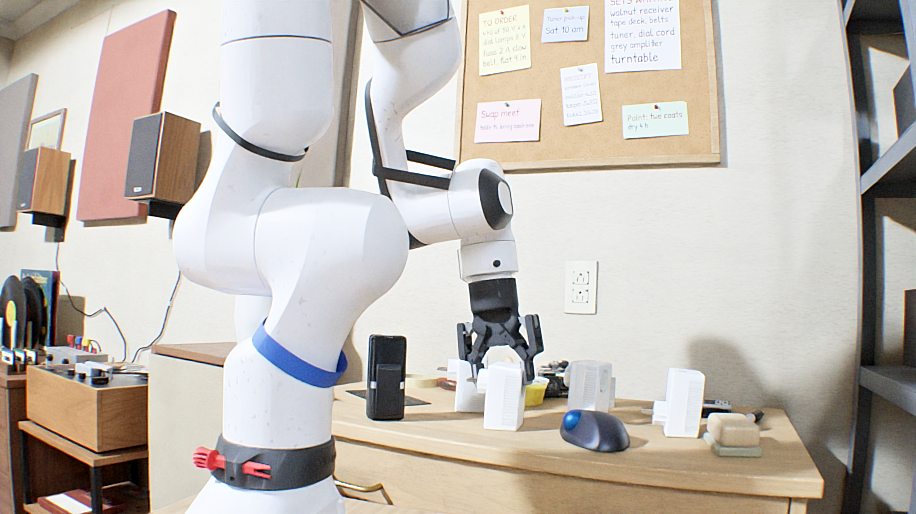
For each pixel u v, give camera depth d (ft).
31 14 8.345
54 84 7.792
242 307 4.289
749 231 3.642
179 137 5.536
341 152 4.990
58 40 7.941
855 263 3.330
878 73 3.318
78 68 7.462
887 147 3.277
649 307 3.885
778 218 3.566
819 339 3.392
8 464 4.492
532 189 4.312
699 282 3.757
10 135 8.120
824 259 3.419
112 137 6.527
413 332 4.632
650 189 3.946
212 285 1.811
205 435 3.865
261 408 1.644
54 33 8.058
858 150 3.211
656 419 2.734
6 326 6.162
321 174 4.973
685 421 2.647
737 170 3.703
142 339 6.133
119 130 6.468
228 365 1.703
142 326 6.147
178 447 3.988
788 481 1.925
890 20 3.225
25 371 4.908
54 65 7.884
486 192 2.563
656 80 3.941
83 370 4.557
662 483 2.124
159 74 6.290
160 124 5.333
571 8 4.245
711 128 3.742
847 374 3.293
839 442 3.269
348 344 4.887
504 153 4.388
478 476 2.491
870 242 3.242
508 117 4.387
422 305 4.618
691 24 3.857
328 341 1.732
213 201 1.691
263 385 1.649
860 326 3.150
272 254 1.671
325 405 1.773
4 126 8.302
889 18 3.203
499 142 4.413
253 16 1.551
